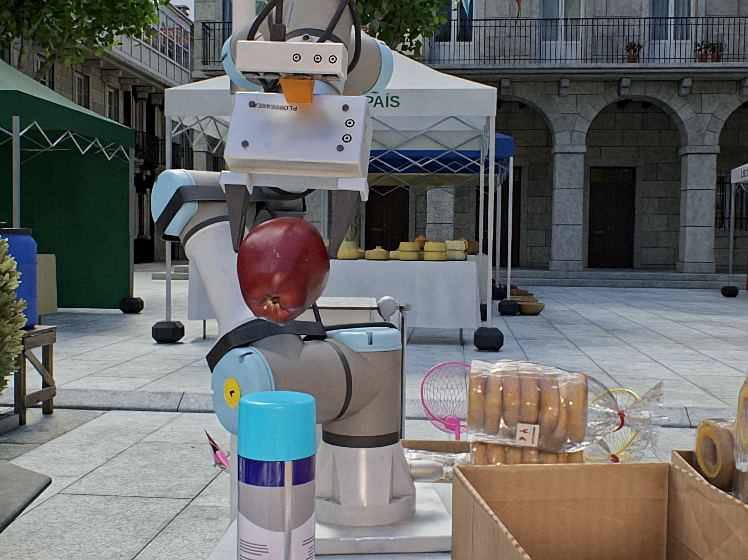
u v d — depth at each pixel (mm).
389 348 964
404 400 2916
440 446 1638
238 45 723
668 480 865
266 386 858
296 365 890
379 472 955
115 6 17081
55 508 3498
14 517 1987
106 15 16186
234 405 879
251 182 776
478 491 843
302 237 716
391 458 969
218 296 939
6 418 4829
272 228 724
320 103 765
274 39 729
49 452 4394
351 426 958
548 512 852
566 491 853
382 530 930
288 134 756
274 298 708
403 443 1640
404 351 2904
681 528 837
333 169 755
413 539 912
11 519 1966
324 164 748
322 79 733
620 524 861
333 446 969
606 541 860
